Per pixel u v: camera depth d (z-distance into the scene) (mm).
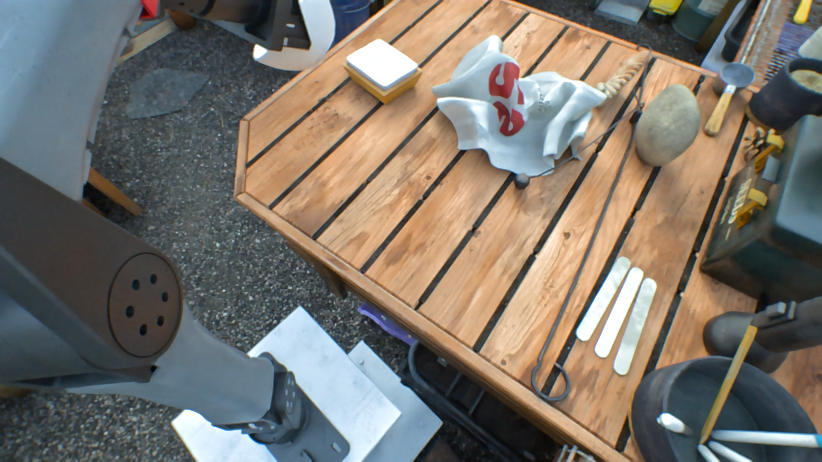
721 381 432
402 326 759
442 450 1019
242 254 1446
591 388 447
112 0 206
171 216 1535
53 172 157
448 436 1131
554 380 452
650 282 509
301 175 612
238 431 493
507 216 568
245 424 384
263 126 667
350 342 1272
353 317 1313
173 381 233
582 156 623
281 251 1446
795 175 432
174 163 1672
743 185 533
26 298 137
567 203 578
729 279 497
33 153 150
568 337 477
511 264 528
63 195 147
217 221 1520
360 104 691
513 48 766
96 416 1168
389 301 504
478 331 482
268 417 367
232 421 353
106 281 164
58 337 159
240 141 650
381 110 683
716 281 511
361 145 642
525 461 910
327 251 542
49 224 140
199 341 261
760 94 637
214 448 484
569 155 625
